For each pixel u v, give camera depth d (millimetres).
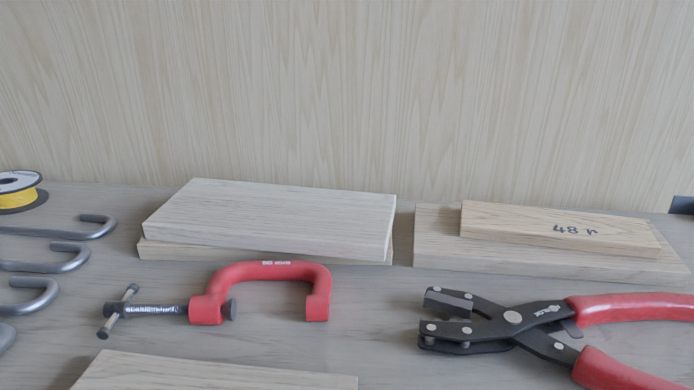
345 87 472
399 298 342
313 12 437
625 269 364
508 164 511
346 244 350
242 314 319
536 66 457
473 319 326
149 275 352
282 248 358
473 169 515
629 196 526
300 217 379
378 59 457
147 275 352
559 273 370
